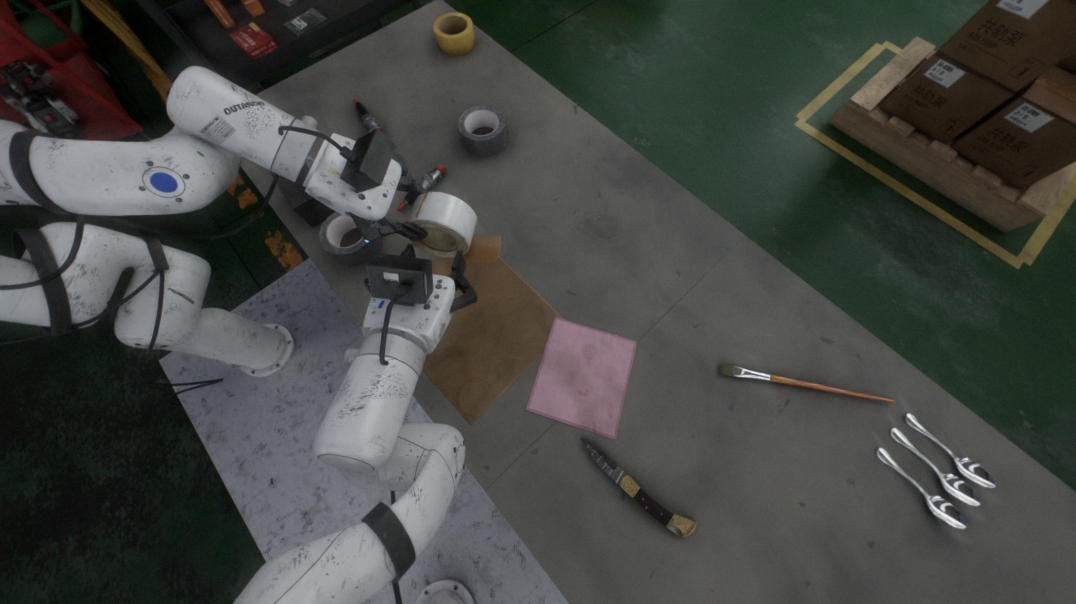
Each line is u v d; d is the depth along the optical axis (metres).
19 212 1.519
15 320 0.493
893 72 1.624
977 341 1.301
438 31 0.956
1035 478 0.605
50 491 1.135
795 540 0.574
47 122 1.434
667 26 1.942
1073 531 0.577
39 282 0.403
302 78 0.961
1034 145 1.291
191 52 0.994
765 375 0.657
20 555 1.073
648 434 0.633
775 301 0.723
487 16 1.979
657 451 0.623
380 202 0.512
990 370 1.262
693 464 0.615
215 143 0.428
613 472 0.603
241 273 1.411
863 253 1.433
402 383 0.397
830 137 1.653
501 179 0.837
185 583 1.046
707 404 0.651
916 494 0.597
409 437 0.409
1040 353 1.284
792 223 1.485
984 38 1.225
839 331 0.700
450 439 0.411
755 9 1.992
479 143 0.822
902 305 1.352
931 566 0.561
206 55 1.201
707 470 0.611
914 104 1.459
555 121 0.902
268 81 1.449
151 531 1.094
